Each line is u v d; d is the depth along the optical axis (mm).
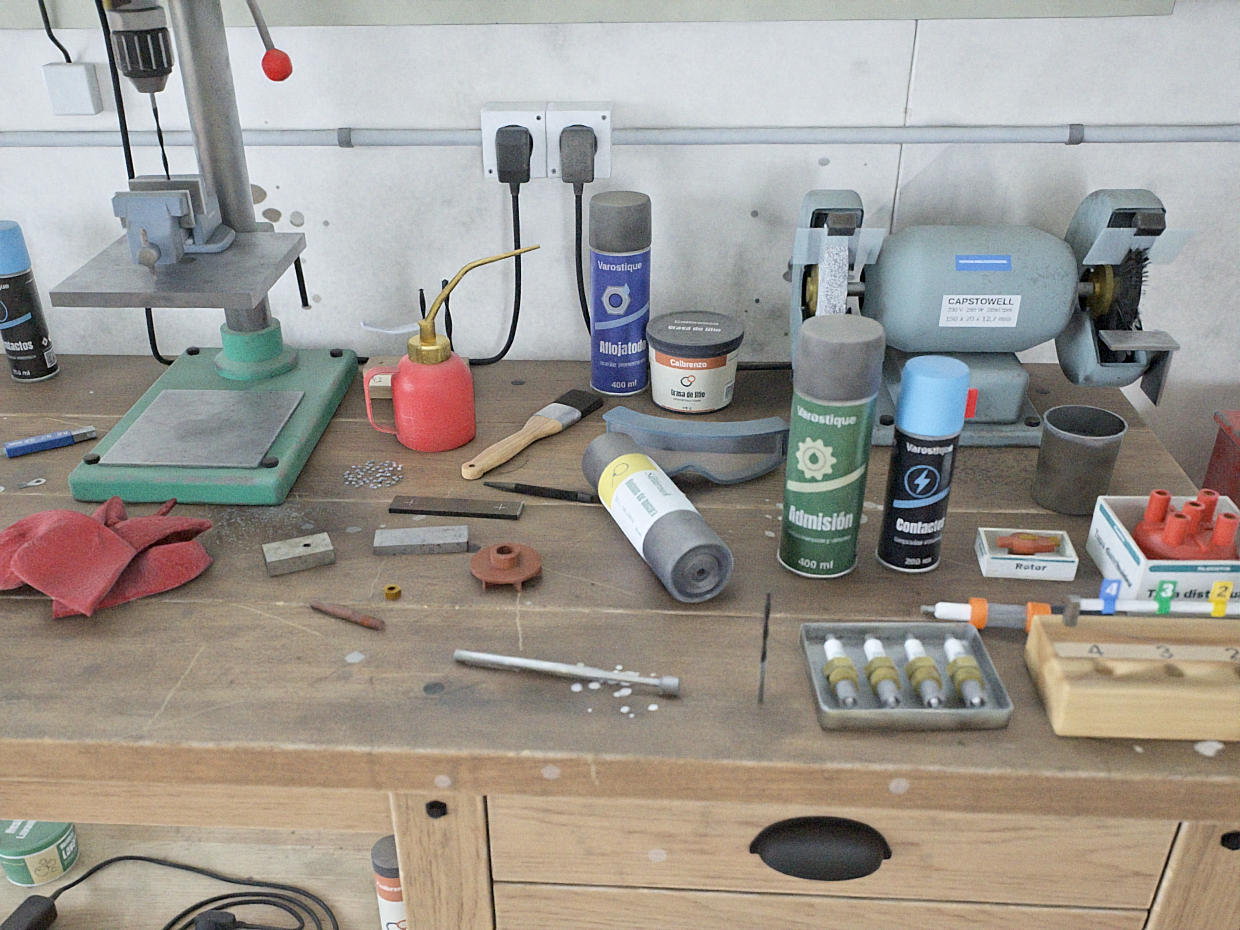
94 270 1089
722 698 844
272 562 990
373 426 1182
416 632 921
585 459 1081
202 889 1690
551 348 1383
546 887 924
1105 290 1127
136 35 987
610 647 899
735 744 802
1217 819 783
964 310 1110
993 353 1178
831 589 961
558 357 1389
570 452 1182
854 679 826
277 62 1053
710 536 924
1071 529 1033
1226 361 1332
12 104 1282
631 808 873
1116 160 1228
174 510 1096
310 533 1055
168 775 832
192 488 1090
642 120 1242
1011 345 1141
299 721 833
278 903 1655
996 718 802
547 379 1340
